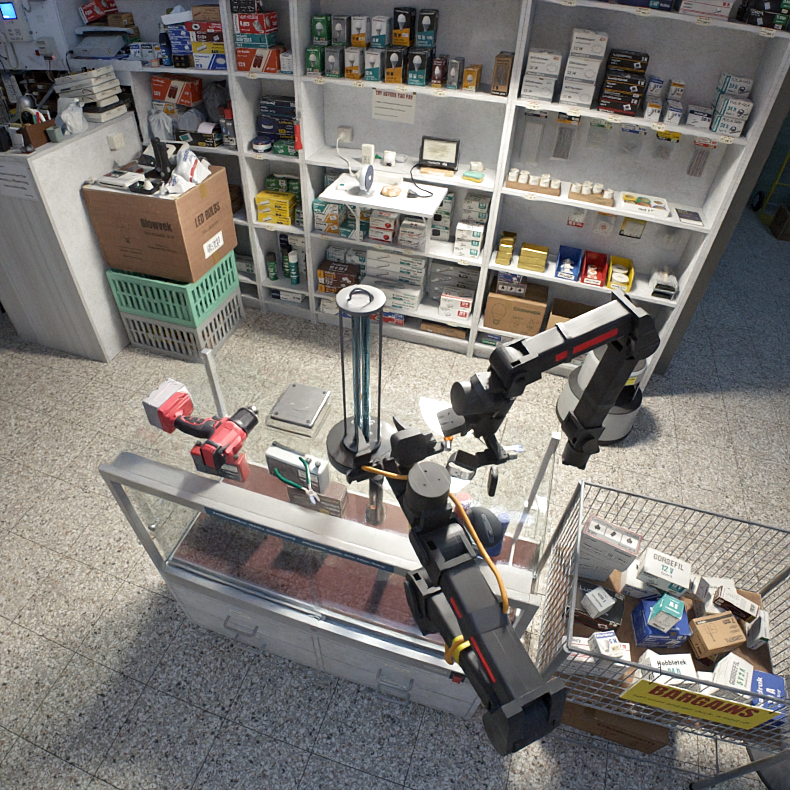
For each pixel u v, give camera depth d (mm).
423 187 2324
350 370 2831
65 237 2319
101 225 2427
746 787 1456
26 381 2679
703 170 2102
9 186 2145
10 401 2566
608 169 2274
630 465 2415
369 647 1360
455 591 691
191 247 2405
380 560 1014
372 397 2687
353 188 2288
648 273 2537
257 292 3176
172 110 2554
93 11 2337
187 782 1445
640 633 1299
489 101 2238
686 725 1170
